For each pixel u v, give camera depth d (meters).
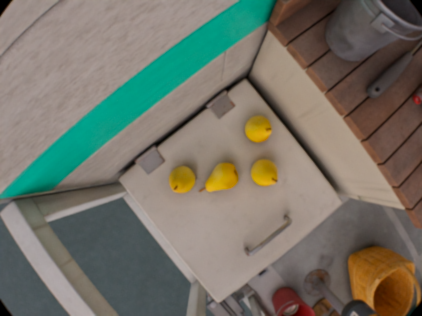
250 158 0.596
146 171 0.591
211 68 0.420
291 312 1.132
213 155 0.596
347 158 0.483
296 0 0.327
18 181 0.272
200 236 0.587
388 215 1.237
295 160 0.597
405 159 0.367
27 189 0.310
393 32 0.242
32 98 0.180
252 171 0.554
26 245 0.290
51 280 0.288
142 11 0.186
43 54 0.152
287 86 0.503
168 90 0.374
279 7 0.330
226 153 0.597
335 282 1.219
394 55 0.375
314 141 0.570
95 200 0.511
